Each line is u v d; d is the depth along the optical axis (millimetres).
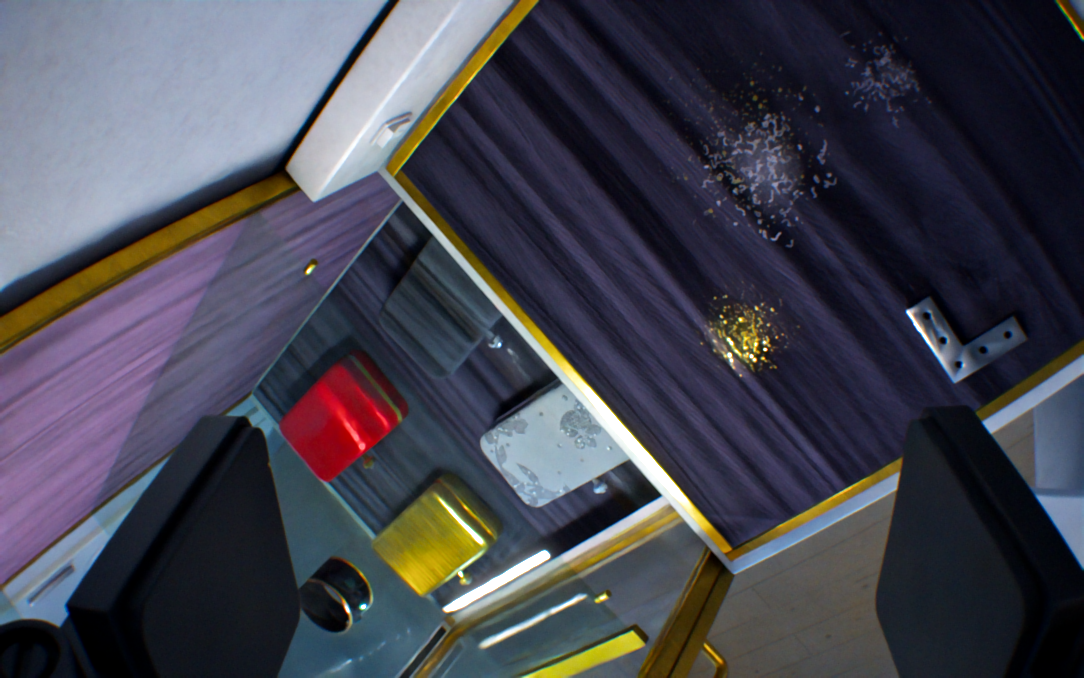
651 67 538
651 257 598
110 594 68
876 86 478
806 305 561
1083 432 840
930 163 482
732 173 545
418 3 507
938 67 455
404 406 1061
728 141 537
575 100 572
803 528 641
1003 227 476
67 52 304
